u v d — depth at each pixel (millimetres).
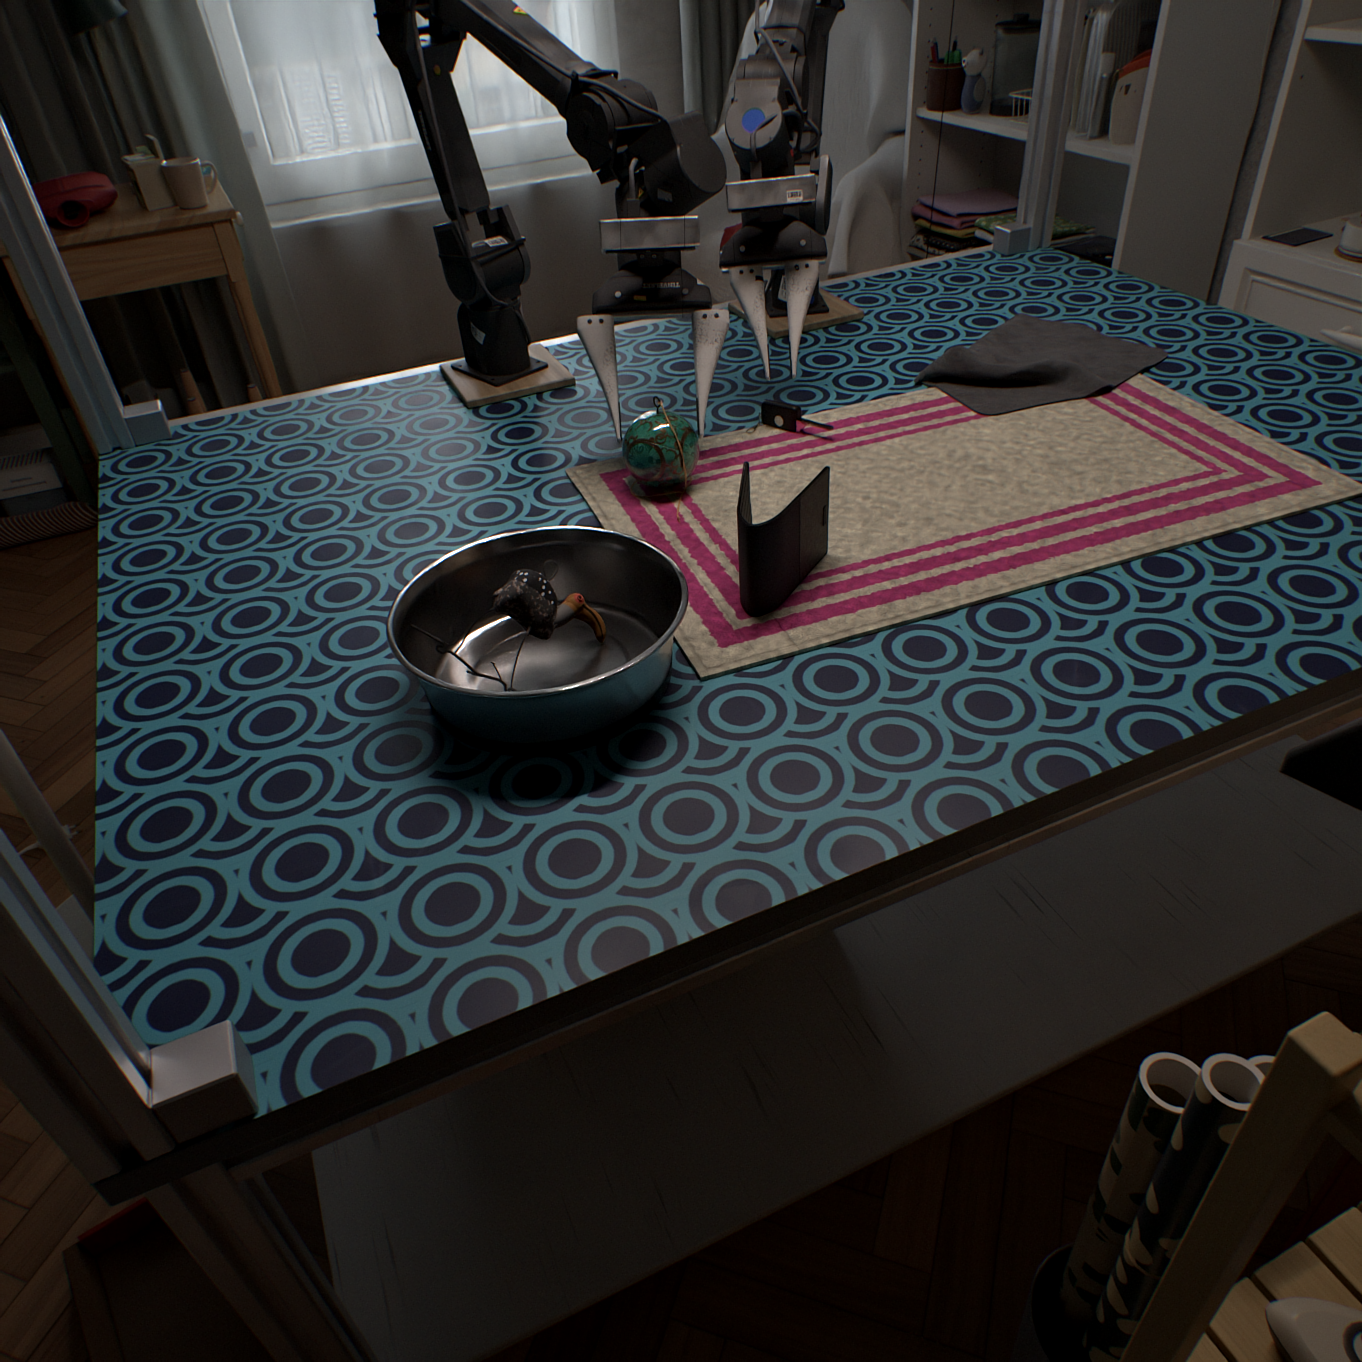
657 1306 1112
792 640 815
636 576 832
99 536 1030
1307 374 1156
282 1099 534
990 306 1390
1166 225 2106
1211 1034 1323
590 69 968
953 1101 1030
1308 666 757
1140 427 1070
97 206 2193
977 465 1027
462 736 741
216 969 602
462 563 827
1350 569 852
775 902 616
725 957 645
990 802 669
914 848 642
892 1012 1113
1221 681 750
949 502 972
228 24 2603
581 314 3367
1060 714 732
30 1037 452
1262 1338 528
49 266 1068
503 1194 984
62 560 2483
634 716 744
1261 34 1954
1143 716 725
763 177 1088
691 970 639
